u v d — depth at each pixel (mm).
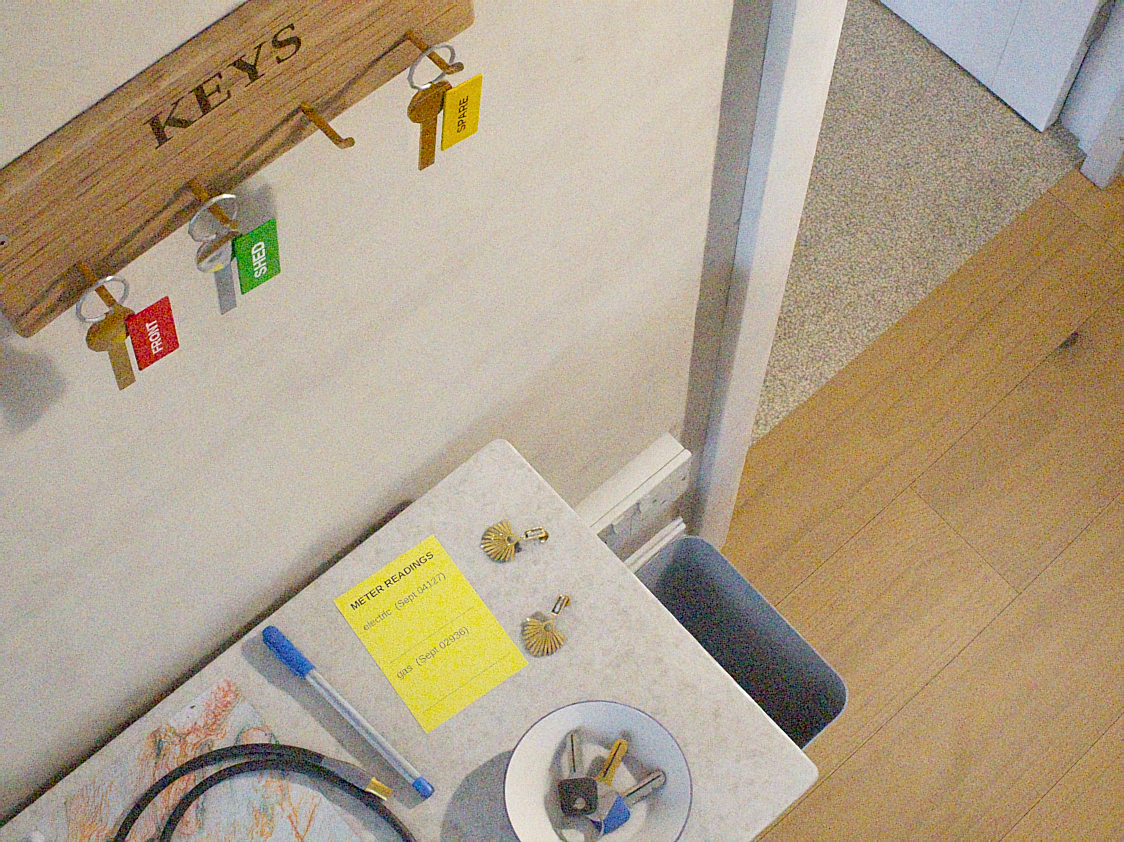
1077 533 1733
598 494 1253
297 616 896
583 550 909
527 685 873
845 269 1901
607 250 904
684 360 1168
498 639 886
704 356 1197
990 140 1982
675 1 733
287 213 634
